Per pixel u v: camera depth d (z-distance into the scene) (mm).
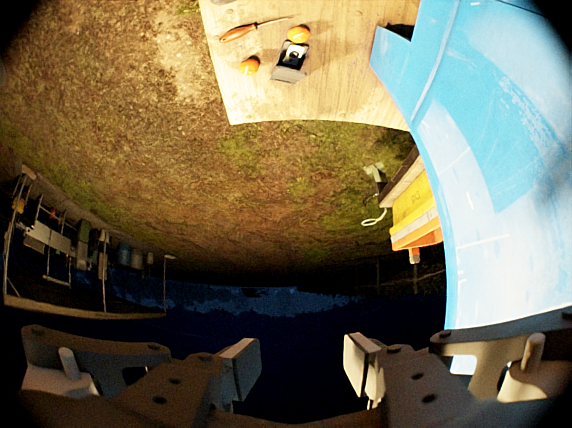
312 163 1626
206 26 180
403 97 203
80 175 1144
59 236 1504
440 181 161
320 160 1585
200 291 32107
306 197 2240
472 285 99
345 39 233
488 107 51
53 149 497
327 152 1498
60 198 1349
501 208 67
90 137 774
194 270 9911
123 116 800
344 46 252
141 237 3681
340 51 268
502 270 59
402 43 134
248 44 252
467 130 95
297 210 2593
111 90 532
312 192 2111
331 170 1714
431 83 122
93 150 930
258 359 77
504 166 55
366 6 127
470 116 83
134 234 3496
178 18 312
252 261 6635
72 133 584
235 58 284
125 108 743
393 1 84
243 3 141
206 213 2563
